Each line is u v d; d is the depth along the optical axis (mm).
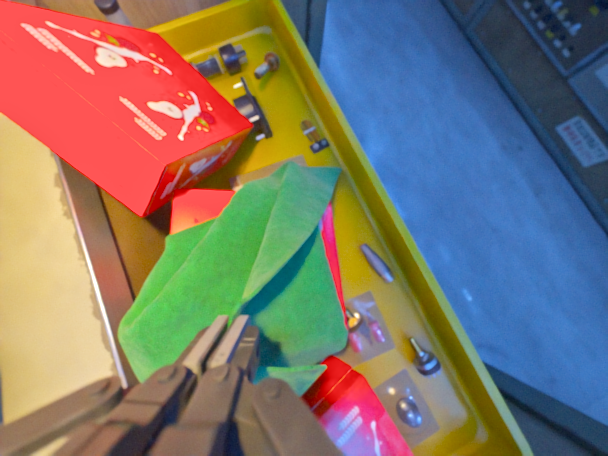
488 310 915
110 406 68
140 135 151
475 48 1149
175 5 330
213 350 93
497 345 891
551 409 304
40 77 139
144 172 159
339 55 1126
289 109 320
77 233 168
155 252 256
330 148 310
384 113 1071
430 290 242
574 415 286
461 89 1103
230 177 299
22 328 156
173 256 172
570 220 991
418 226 973
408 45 1145
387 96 1089
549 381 871
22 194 173
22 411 147
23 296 159
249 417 66
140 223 253
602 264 958
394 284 278
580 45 818
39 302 159
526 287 935
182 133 179
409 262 258
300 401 65
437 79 1111
